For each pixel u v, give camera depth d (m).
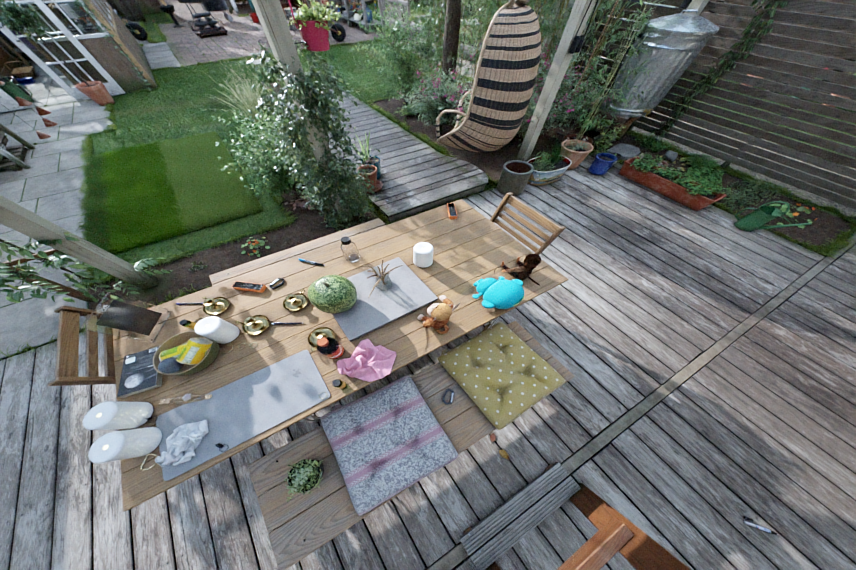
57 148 3.551
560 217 2.723
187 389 1.050
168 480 0.877
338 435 1.146
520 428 1.591
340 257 1.463
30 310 2.072
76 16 4.591
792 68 2.509
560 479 1.400
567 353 1.868
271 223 2.675
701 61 2.927
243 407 1.008
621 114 3.085
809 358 1.847
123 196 2.895
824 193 2.744
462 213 1.683
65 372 0.992
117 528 1.330
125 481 0.878
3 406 1.663
